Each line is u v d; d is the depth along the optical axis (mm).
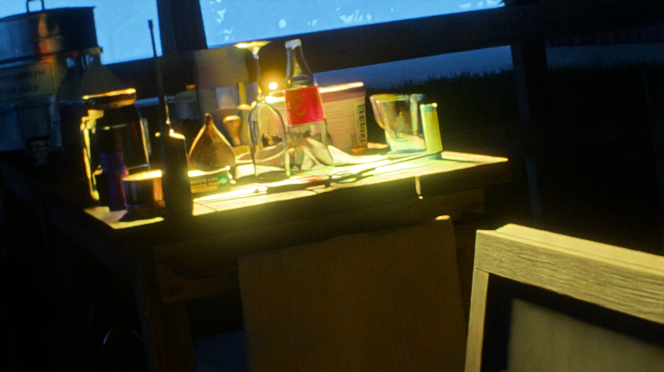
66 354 3208
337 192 2032
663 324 1215
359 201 2042
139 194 2070
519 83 5372
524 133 5305
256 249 1997
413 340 1982
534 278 1460
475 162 2122
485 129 5257
